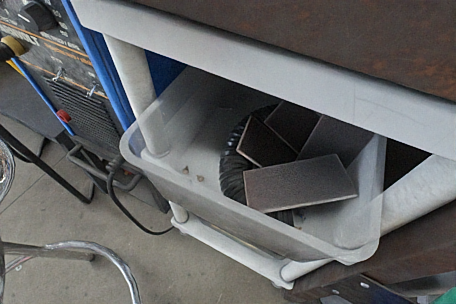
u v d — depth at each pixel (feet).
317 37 0.493
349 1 0.423
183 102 2.087
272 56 0.625
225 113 1.833
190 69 1.973
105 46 1.153
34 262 2.761
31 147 3.676
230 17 0.549
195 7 0.572
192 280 2.721
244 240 2.153
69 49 1.208
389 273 1.099
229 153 1.380
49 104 1.898
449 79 0.439
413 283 1.375
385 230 1.003
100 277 2.700
